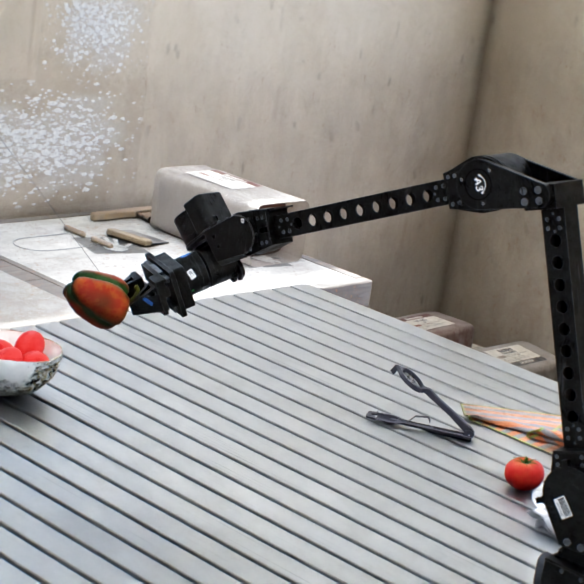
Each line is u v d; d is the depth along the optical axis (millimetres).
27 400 2594
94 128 4182
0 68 3922
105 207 4286
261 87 4565
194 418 2619
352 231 5024
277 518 2296
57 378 2707
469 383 2973
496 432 2749
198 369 2844
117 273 3706
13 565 2066
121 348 2894
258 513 2307
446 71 5122
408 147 5098
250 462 2477
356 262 5081
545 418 2845
